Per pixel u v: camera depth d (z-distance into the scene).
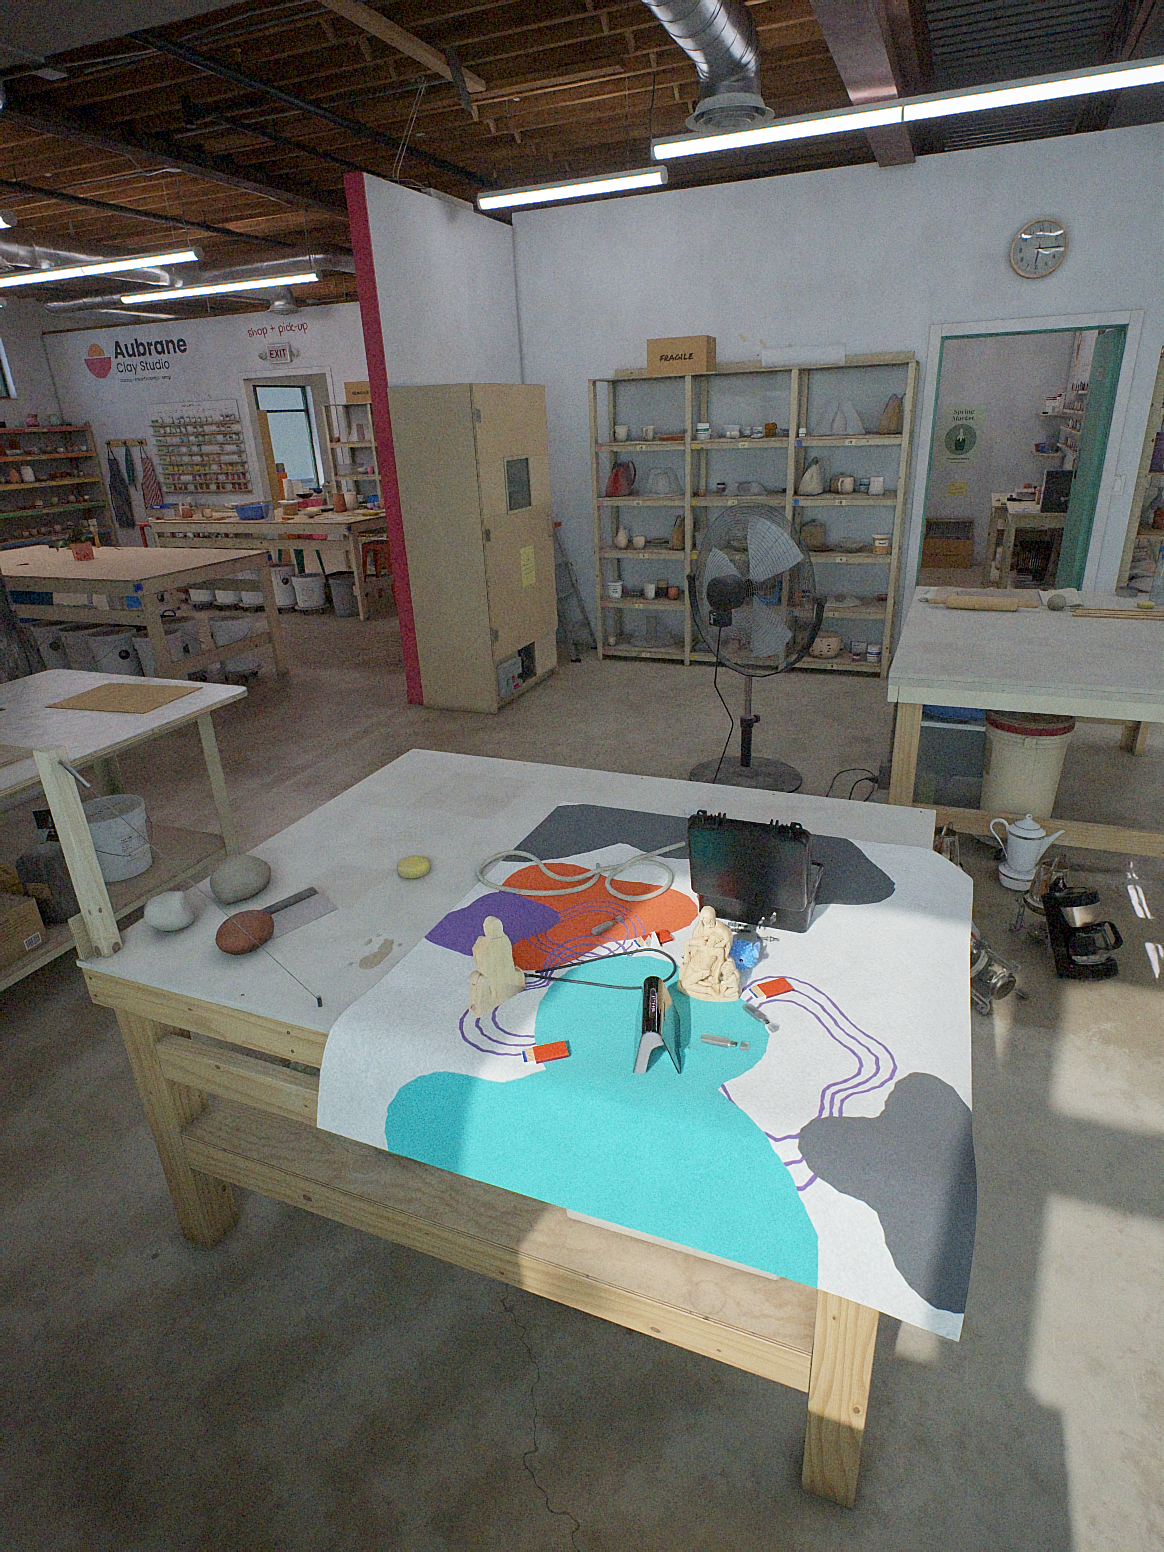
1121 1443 1.560
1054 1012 2.651
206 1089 1.767
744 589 3.917
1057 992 2.738
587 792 2.341
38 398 11.727
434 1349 1.769
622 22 4.115
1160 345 5.011
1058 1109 2.292
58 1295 1.914
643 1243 1.575
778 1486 1.520
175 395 11.209
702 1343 1.474
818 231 5.440
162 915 1.734
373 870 1.983
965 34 5.437
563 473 6.647
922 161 5.114
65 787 1.571
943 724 3.695
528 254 6.151
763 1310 1.449
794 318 5.668
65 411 12.003
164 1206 2.122
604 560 6.781
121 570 5.726
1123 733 4.539
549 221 6.017
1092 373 5.933
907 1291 1.117
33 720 2.906
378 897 1.870
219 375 10.846
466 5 3.853
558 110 5.350
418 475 5.114
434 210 5.254
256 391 15.437
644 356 6.108
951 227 5.177
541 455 5.650
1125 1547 1.420
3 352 11.266
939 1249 1.104
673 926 1.711
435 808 2.285
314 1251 1.990
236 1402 1.688
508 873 1.936
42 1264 1.987
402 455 5.106
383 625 8.072
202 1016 1.608
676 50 4.540
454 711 5.615
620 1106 1.277
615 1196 1.261
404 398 4.967
